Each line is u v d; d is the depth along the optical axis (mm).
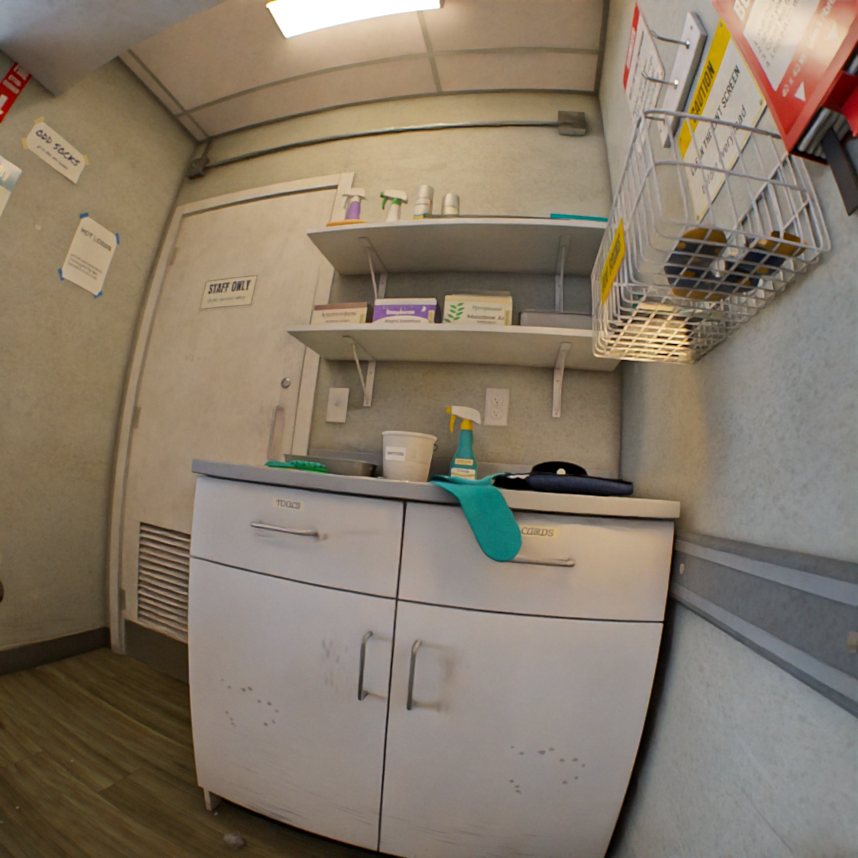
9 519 1055
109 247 1398
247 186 1616
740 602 412
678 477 722
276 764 715
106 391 1506
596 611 654
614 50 998
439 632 698
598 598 657
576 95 1388
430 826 643
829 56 159
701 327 633
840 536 274
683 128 603
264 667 747
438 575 711
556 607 668
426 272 1389
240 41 1160
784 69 224
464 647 686
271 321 1482
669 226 763
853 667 203
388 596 722
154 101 1385
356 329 1100
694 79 511
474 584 698
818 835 167
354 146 1535
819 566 280
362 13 1046
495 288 1337
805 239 323
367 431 1353
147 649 1419
